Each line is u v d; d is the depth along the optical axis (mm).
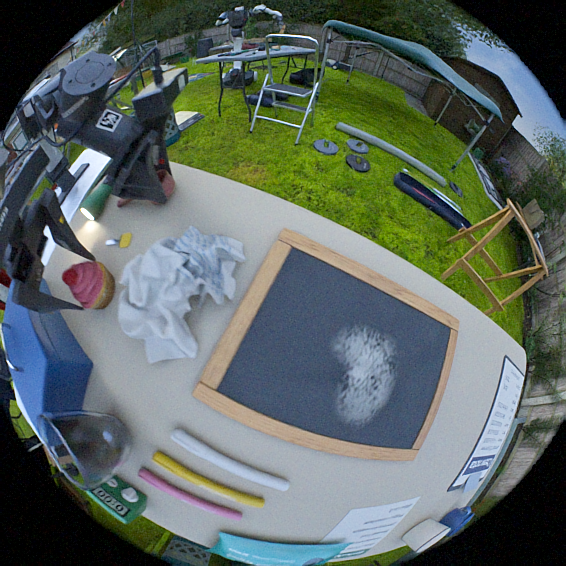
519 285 1222
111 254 213
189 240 194
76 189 320
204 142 1394
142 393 156
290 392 173
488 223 767
